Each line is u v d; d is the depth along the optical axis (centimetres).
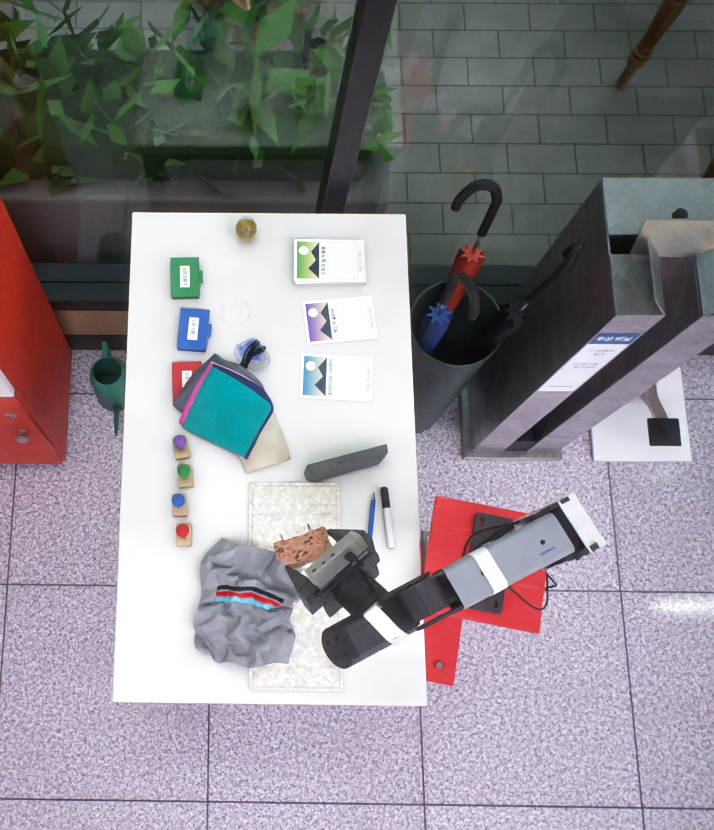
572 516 96.1
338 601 107.1
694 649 215.4
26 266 179.4
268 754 210.2
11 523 224.5
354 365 153.9
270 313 156.6
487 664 214.9
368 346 154.9
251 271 158.7
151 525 147.3
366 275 158.3
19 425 189.2
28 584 220.6
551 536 96.1
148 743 211.0
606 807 206.6
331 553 103.1
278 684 140.4
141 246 160.1
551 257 170.3
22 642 217.1
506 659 215.2
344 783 208.4
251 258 159.3
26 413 181.6
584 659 215.0
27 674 215.2
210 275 158.5
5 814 207.3
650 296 142.2
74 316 214.7
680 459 225.5
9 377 166.4
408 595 94.9
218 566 142.7
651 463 227.0
